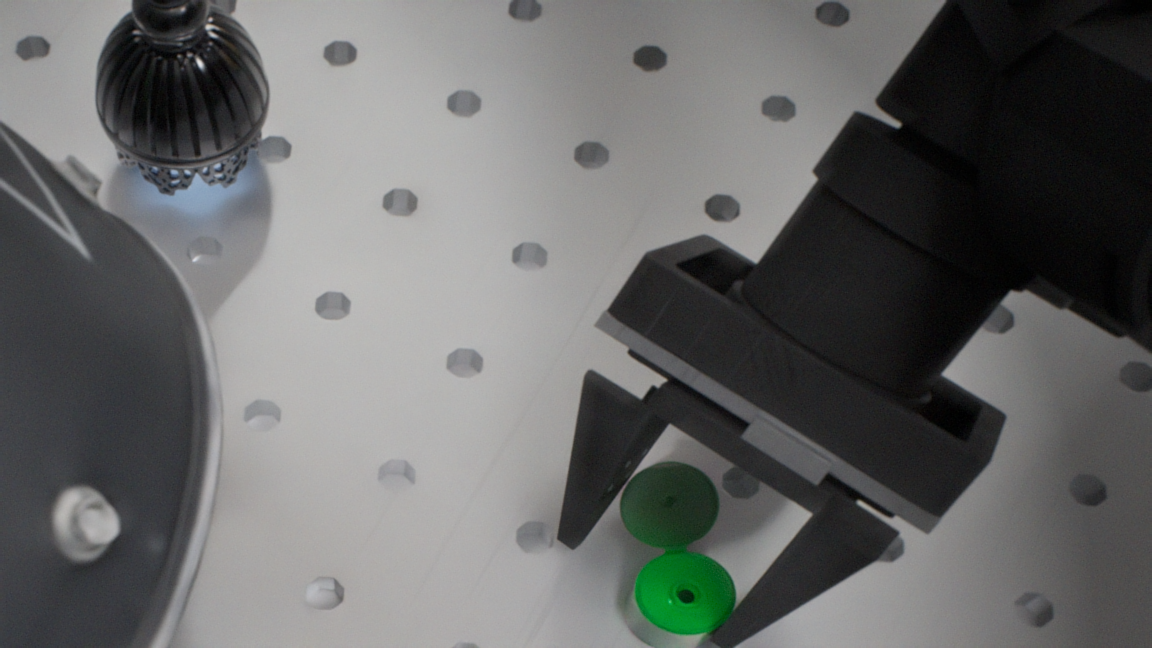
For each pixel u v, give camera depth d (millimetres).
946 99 357
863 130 373
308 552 507
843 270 377
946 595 500
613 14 577
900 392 391
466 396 525
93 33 576
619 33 574
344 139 560
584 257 542
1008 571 502
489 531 509
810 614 498
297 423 522
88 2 581
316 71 569
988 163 336
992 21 319
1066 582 501
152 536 293
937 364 389
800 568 417
